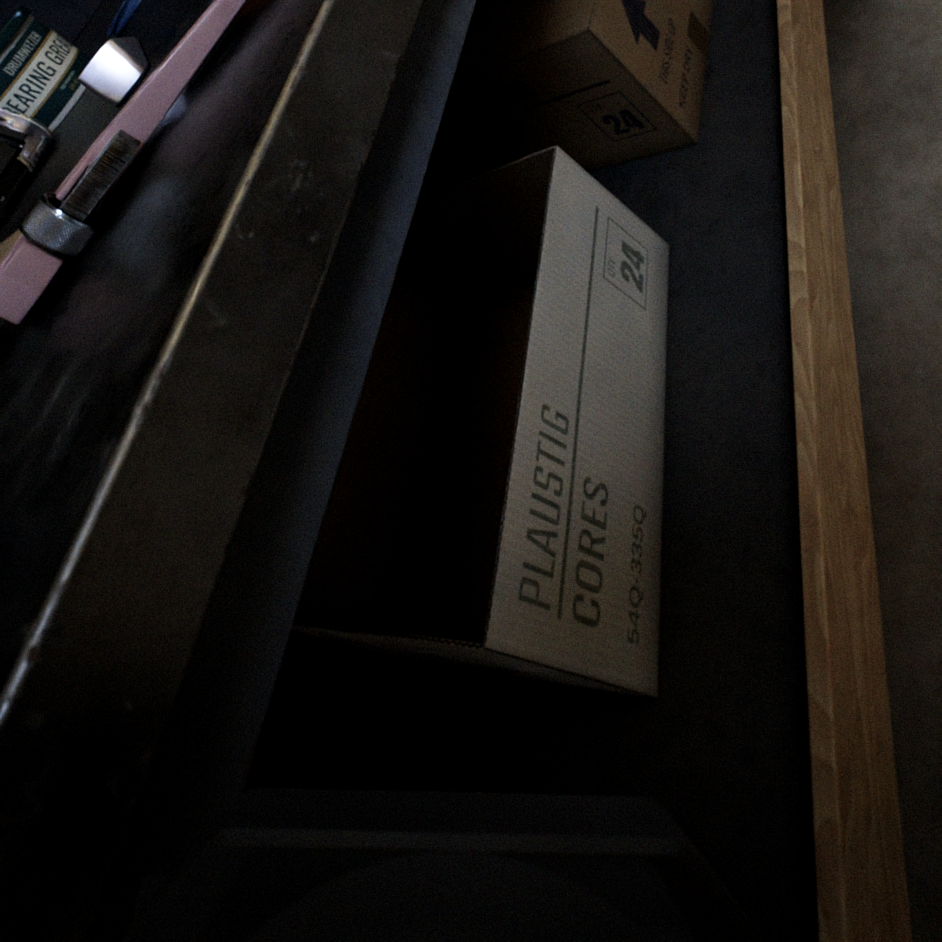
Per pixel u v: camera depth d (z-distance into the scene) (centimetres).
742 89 104.2
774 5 109.3
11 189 55.8
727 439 77.9
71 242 33.7
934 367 88.6
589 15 91.9
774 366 78.9
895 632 77.3
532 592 61.2
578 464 70.5
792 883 55.7
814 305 76.4
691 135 103.3
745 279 87.1
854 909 50.7
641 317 86.8
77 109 62.7
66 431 24.0
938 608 76.1
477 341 111.6
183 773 22.2
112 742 18.7
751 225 90.7
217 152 29.6
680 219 98.7
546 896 9.4
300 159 27.9
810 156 88.8
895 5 122.0
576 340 76.3
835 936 49.5
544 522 64.7
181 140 34.4
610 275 84.8
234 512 22.5
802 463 67.3
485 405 103.3
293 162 27.7
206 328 23.5
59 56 64.9
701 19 113.9
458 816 15.3
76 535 19.6
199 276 23.9
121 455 20.7
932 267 95.1
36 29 64.5
